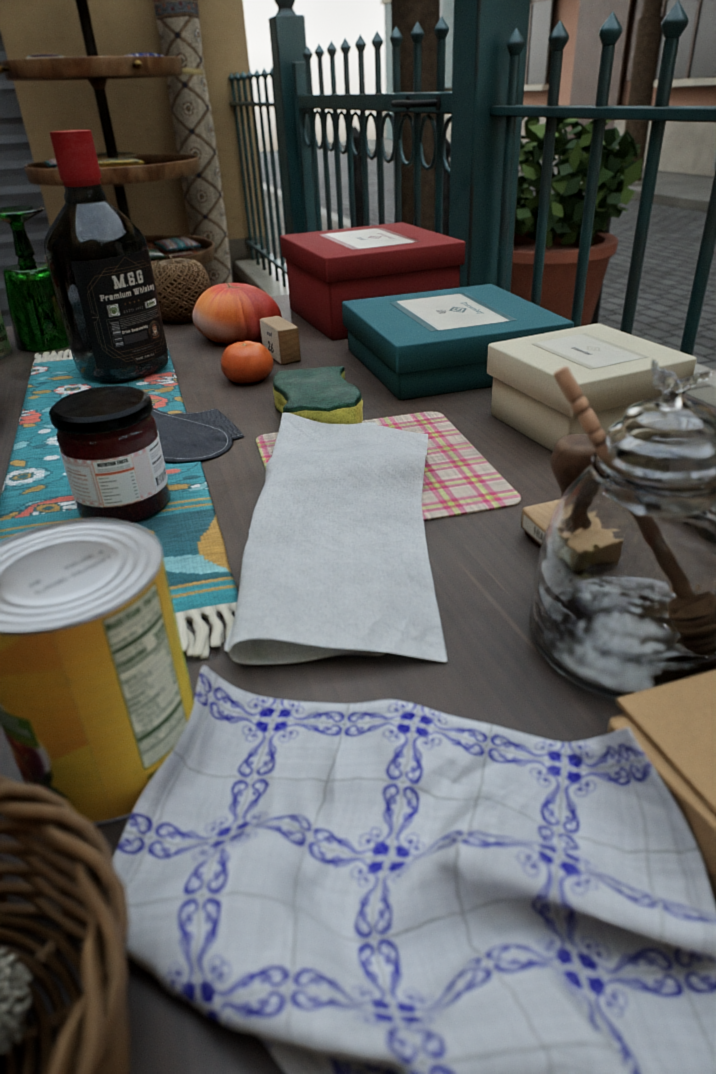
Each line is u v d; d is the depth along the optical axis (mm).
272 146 2310
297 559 447
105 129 2264
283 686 367
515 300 785
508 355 602
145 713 287
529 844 260
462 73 1057
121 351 740
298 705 353
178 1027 236
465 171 1105
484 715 345
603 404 555
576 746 321
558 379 336
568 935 254
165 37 2430
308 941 240
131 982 248
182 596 432
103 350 735
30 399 725
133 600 265
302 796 307
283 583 416
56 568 281
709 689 304
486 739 330
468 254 1150
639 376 557
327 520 495
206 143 2593
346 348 843
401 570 441
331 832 292
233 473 576
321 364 797
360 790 306
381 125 1459
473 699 354
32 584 272
